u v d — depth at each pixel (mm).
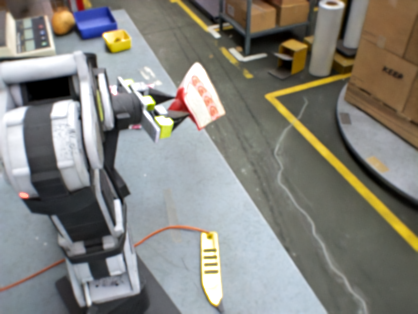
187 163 789
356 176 1999
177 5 3984
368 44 2096
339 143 2207
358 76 2238
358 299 1489
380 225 1755
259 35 3030
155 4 4030
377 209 1826
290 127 2337
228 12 3301
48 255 629
